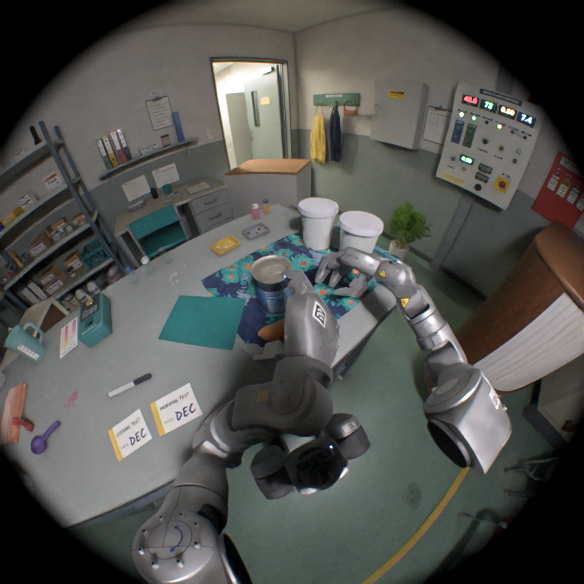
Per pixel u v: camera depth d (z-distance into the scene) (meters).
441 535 0.450
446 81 0.725
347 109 1.539
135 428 0.297
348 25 0.807
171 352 0.417
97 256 1.349
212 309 0.493
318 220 0.533
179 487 0.130
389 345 1.307
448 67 0.629
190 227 2.119
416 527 0.530
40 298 1.181
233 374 0.382
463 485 0.613
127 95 0.915
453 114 0.793
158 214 1.262
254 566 0.476
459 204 1.292
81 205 1.010
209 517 0.113
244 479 0.822
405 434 0.909
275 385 0.168
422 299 0.288
